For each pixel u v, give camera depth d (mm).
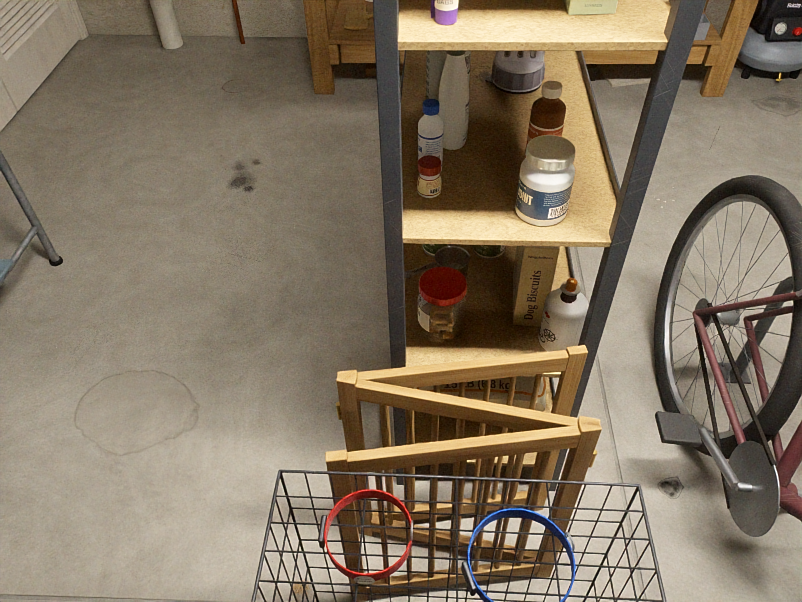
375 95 3013
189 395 1883
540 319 1396
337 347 1994
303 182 2570
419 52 1536
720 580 1508
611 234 1071
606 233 1088
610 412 1818
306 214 2434
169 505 1655
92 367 1960
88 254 2303
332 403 1855
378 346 1994
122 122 2888
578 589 1498
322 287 2172
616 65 3131
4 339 2042
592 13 891
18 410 1861
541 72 1384
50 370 1956
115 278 2218
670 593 1490
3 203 2507
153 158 2697
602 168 1211
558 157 1022
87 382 1923
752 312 2062
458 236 1090
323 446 1761
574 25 872
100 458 1751
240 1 3311
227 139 2785
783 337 1991
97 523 1628
